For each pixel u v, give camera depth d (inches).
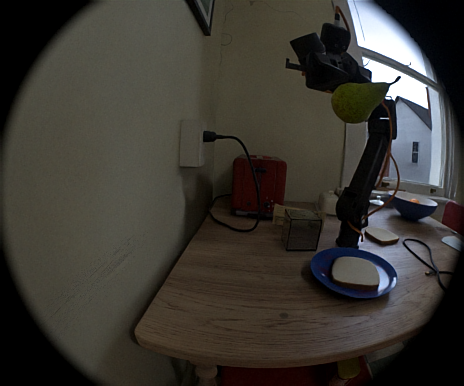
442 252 14.87
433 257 14.46
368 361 25.76
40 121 4.66
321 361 7.51
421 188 37.38
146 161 13.83
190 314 10.76
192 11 16.52
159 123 15.15
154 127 14.40
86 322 6.86
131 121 11.19
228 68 35.81
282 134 37.49
